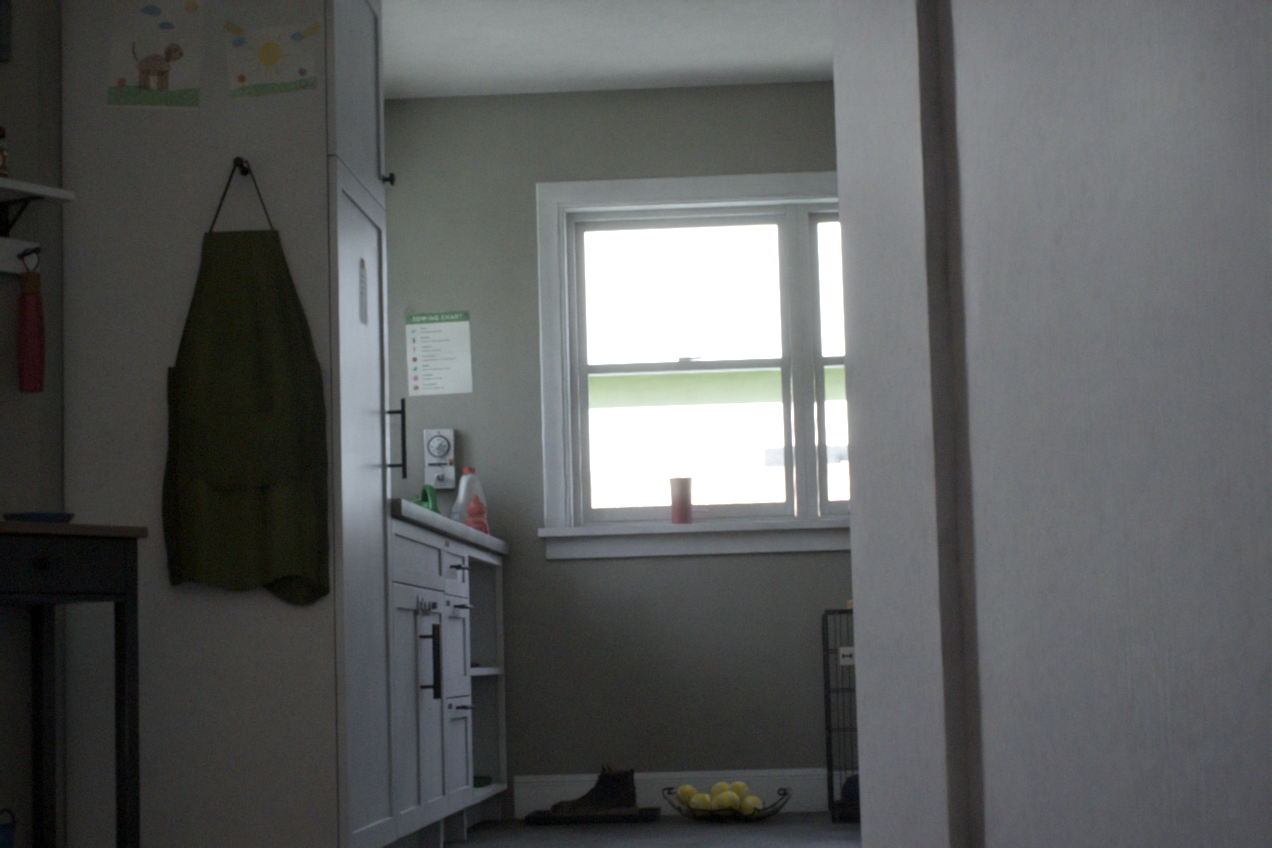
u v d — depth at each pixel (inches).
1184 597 24.27
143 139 208.17
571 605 320.49
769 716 317.62
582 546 320.56
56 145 207.21
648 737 318.30
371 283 224.95
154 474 205.45
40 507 199.30
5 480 196.26
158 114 208.29
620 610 320.04
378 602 222.91
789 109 324.81
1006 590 29.75
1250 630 22.72
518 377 323.69
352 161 214.95
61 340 206.77
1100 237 26.45
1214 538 23.52
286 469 202.43
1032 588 28.80
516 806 317.88
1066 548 27.63
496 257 325.35
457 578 278.25
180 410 204.26
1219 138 23.29
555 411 322.44
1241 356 22.85
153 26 208.98
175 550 203.25
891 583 33.83
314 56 207.94
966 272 31.19
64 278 207.47
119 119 208.46
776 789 316.08
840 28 36.22
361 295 219.03
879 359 34.30
